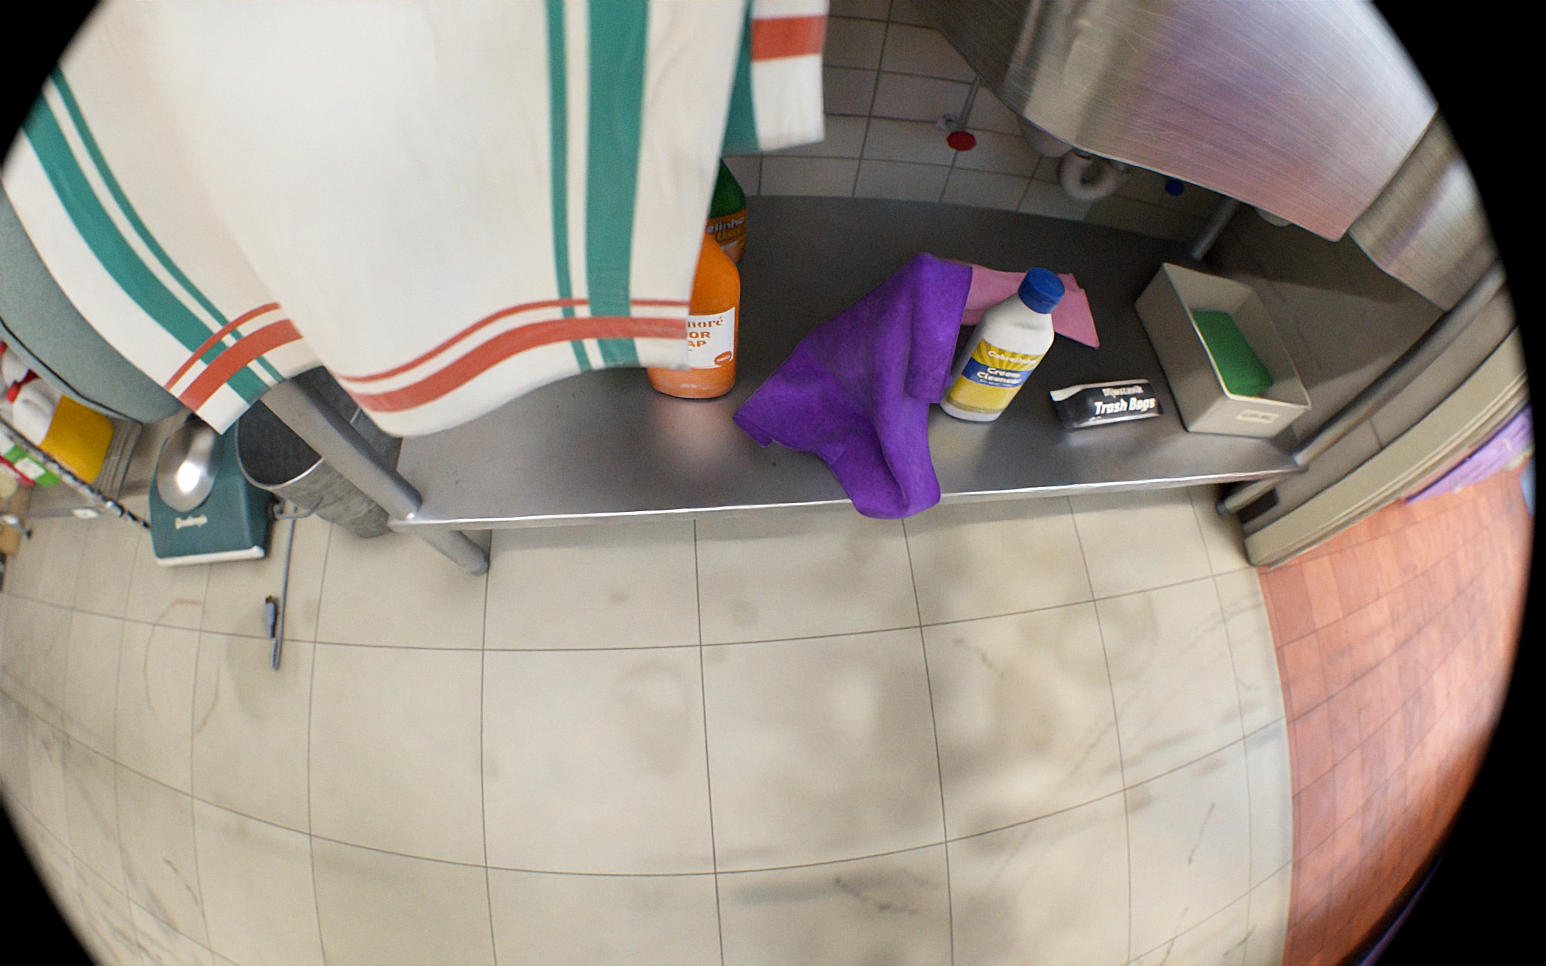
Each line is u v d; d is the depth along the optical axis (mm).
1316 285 581
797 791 663
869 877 612
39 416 468
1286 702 678
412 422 202
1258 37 136
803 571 789
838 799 658
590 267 180
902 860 621
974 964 548
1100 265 779
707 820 645
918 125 719
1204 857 579
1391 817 508
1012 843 624
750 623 757
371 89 98
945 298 467
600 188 152
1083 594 777
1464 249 175
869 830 640
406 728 672
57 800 457
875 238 765
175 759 591
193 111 70
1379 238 241
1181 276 670
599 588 772
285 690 675
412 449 604
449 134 122
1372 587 765
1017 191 824
